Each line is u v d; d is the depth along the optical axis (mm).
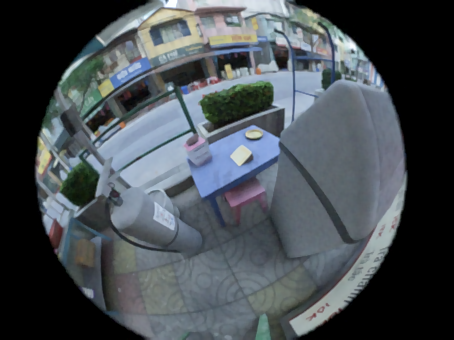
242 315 362
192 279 586
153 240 418
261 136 738
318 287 344
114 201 319
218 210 660
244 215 844
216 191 558
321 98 141
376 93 69
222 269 610
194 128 899
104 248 814
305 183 278
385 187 82
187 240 607
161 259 714
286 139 317
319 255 484
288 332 115
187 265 663
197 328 312
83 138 336
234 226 804
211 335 266
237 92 872
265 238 688
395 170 77
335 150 150
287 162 355
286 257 560
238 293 478
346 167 133
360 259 214
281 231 583
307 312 177
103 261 693
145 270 650
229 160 666
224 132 969
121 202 344
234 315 371
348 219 134
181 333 270
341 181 149
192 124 872
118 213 324
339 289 172
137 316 326
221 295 485
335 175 163
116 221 310
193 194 1100
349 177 129
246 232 752
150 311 388
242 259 631
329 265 409
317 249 242
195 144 638
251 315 351
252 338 216
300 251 360
